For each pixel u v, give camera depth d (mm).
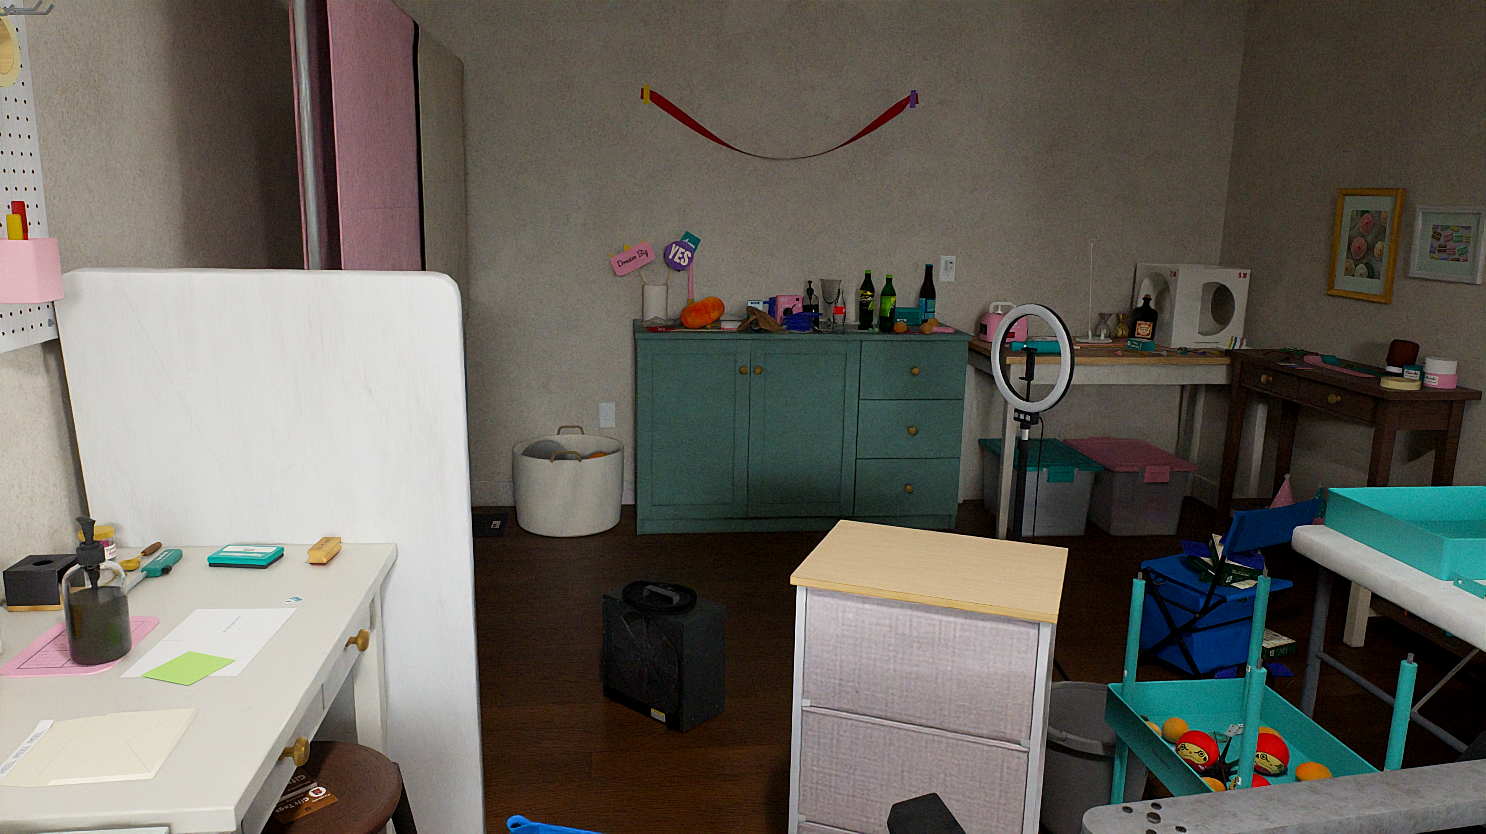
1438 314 3485
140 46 1990
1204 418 4868
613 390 4516
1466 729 2791
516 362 4440
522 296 4387
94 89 1813
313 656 1363
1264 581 1966
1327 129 4025
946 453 4282
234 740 1153
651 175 4354
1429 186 3522
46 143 1659
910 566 1806
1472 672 3137
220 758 1117
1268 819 789
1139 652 3220
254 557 1667
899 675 1728
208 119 2323
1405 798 822
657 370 4070
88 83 1792
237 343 1671
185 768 1096
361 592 1580
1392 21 3688
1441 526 2063
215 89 2365
